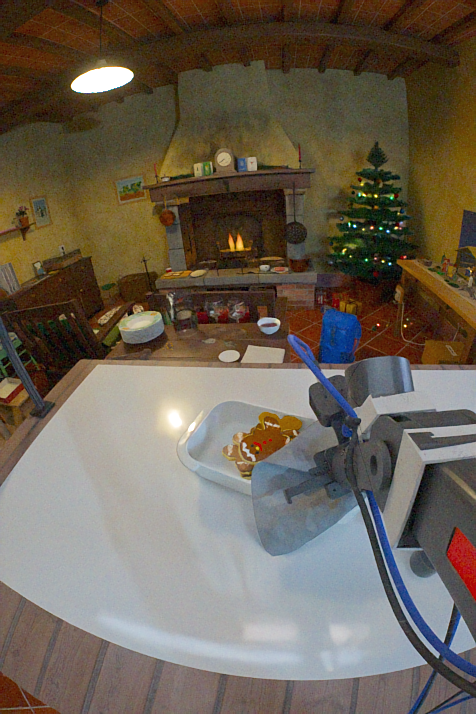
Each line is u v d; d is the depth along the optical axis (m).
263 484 0.397
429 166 2.283
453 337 2.293
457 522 0.077
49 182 2.952
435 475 0.099
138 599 0.312
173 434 0.599
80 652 0.224
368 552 0.349
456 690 0.107
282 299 2.030
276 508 0.365
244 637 0.266
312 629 0.266
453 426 0.120
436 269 1.963
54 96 1.653
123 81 1.182
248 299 1.326
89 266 3.485
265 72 2.228
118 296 4.209
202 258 3.799
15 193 2.438
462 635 0.190
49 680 0.160
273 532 0.347
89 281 3.514
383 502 0.145
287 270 3.060
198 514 0.437
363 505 0.172
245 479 0.410
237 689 0.201
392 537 0.121
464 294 1.508
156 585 0.333
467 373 0.665
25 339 1.741
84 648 0.232
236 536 0.400
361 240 2.703
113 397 0.722
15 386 1.518
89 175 3.298
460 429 0.117
